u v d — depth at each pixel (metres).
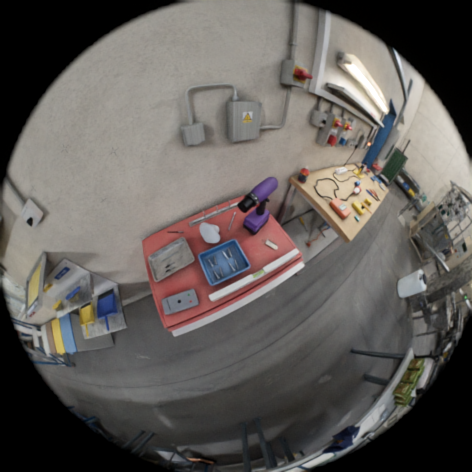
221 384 0.820
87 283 0.478
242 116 0.362
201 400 0.681
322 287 1.348
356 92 0.338
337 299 1.261
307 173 0.779
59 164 0.122
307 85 0.320
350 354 0.873
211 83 0.246
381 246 1.624
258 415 0.575
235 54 0.163
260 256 0.582
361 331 1.003
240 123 0.384
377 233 1.765
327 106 0.448
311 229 1.529
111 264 0.616
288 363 0.939
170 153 0.401
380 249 1.593
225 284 0.519
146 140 0.310
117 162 0.299
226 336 1.106
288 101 0.368
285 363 0.942
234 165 0.602
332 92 0.356
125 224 0.508
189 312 0.456
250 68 0.226
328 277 1.405
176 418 0.453
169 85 0.196
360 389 0.503
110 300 0.696
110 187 0.343
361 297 1.237
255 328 1.152
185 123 0.337
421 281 0.708
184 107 0.286
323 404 0.540
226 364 0.949
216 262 0.552
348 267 1.459
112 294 0.724
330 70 0.222
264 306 1.266
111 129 0.202
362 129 0.715
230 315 1.216
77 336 0.410
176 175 0.491
